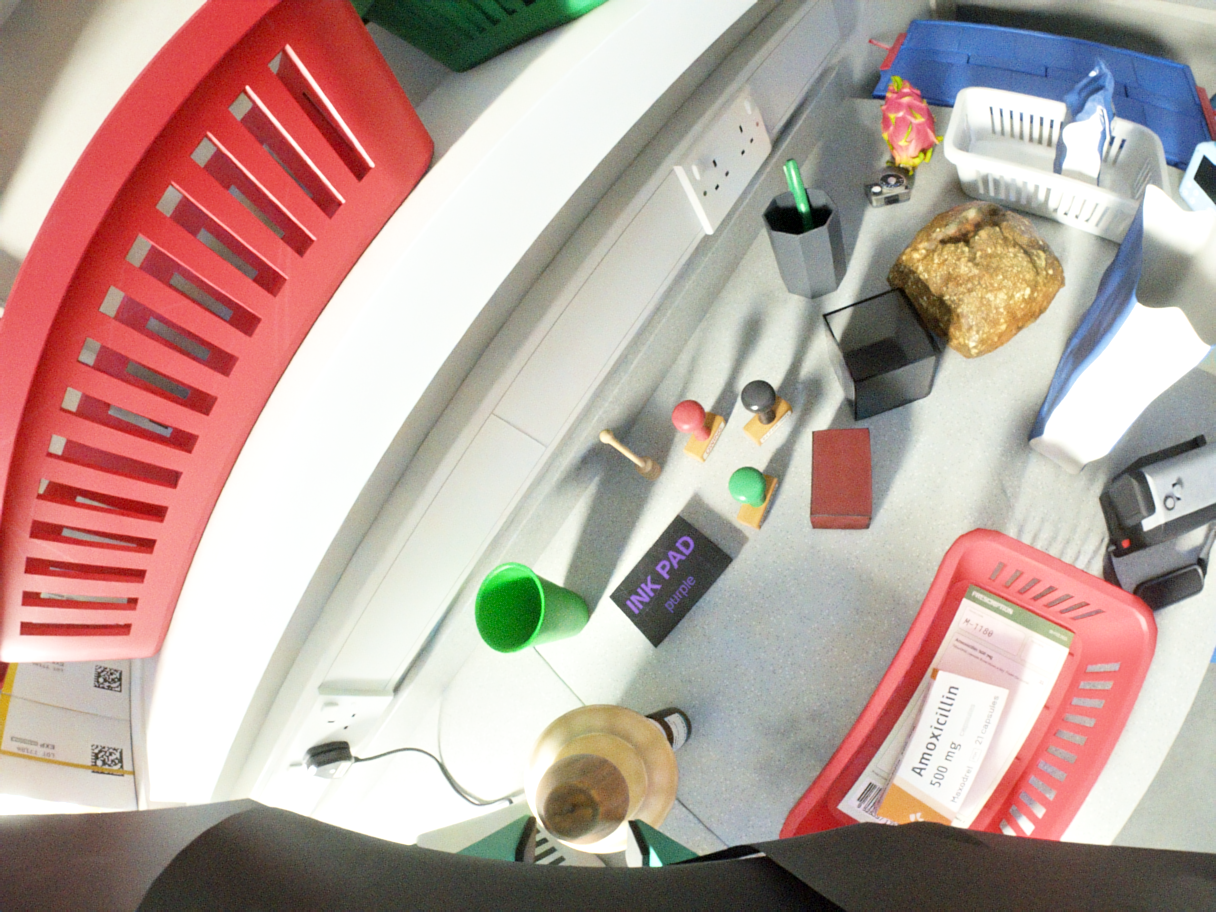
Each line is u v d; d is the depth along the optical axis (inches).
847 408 14.87
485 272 4.07
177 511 3.96
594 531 18.88
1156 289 5.83
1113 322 5.40
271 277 7.71
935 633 10.34
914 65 19.20
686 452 17.22
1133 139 7.59
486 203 3.74
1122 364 5.70
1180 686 4.42
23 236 4.39
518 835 2.99
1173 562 5.94
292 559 3.90
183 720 3.46
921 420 13.09
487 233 3.89
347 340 3.48
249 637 3.82
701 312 19.90
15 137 3.30
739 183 15.81
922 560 11.50
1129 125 7.37
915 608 11.06
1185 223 3.81
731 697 13.09
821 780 8.43
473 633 19.09
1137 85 8.69
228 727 3.94
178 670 3.60
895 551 12.12
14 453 2.17
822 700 11.48
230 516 3.86
